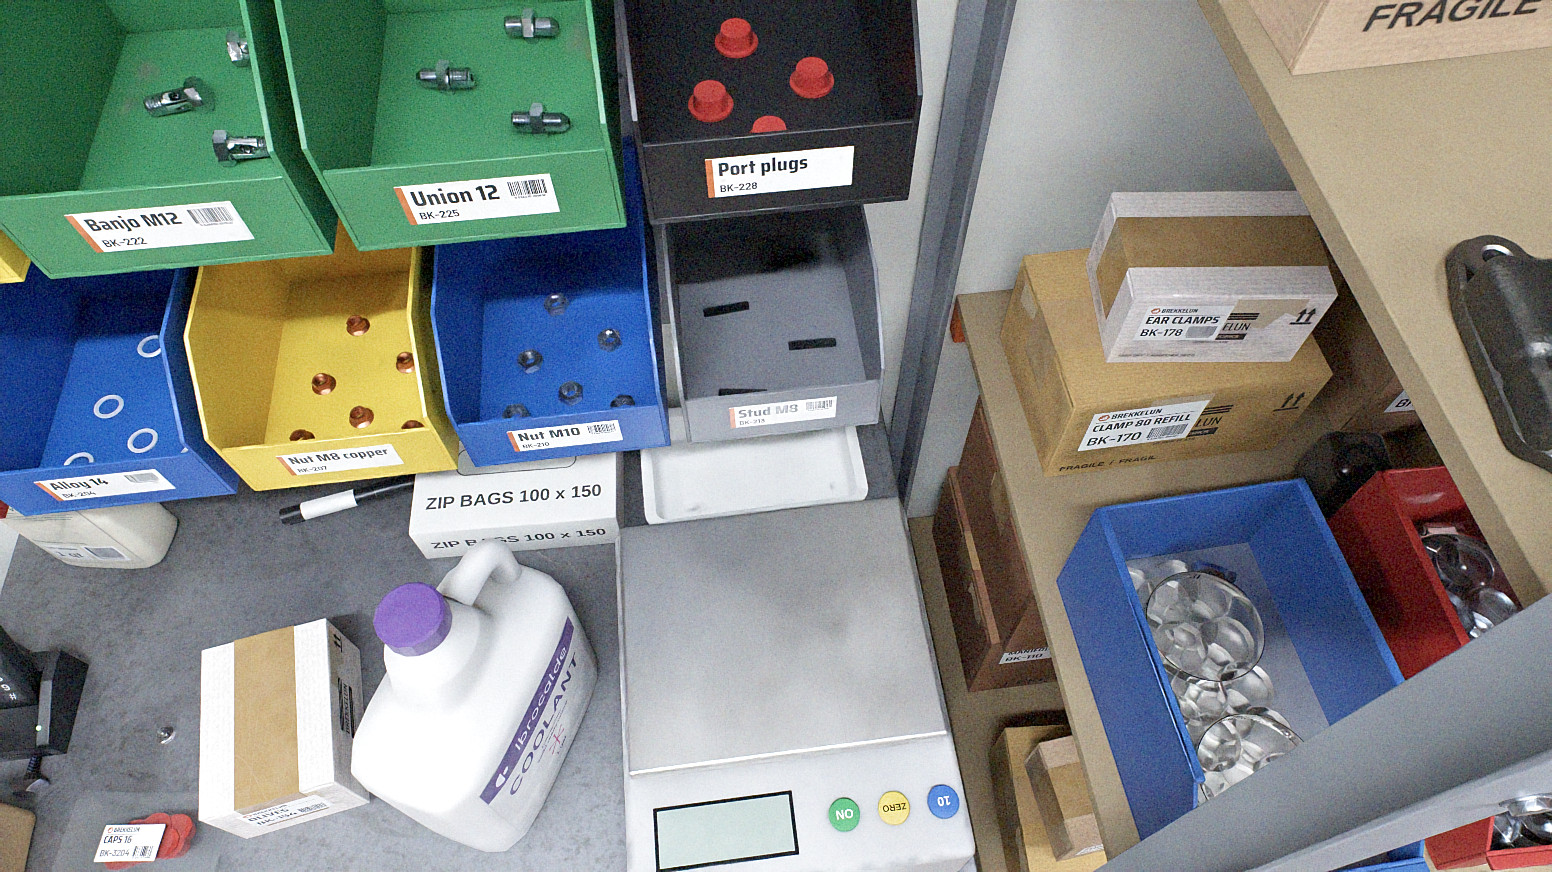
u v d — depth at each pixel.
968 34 0.707
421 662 0.660
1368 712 0.348
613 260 0.820
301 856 0.842
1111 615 0.693
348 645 0.905
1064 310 0.802
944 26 0.715
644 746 0.779
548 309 0.785
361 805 0.863
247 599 0.960
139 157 0.561
